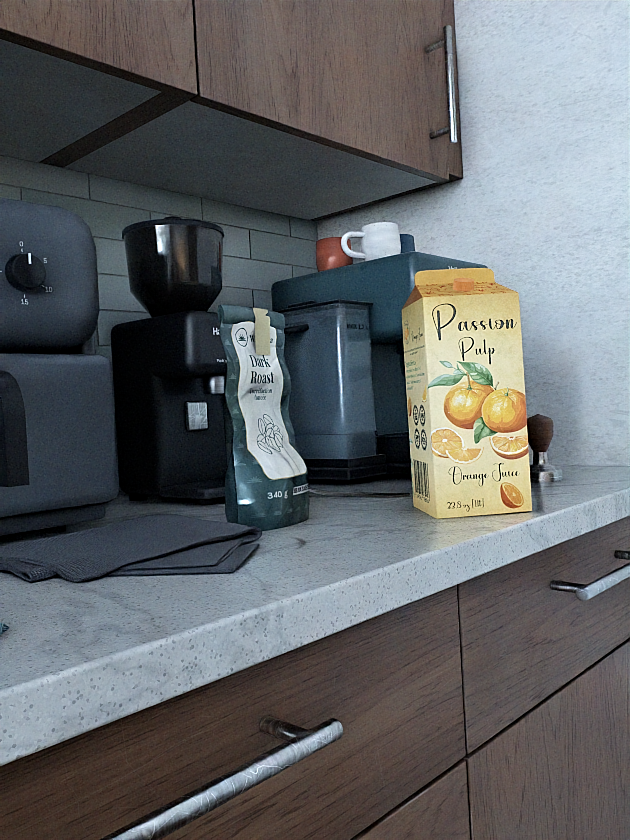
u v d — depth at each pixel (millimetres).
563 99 1057
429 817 548
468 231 1173
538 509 677
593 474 934
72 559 513
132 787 366
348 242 1129
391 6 1040
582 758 742
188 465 908
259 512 640
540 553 692
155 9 744
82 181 1037
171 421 889
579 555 754
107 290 1060
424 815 543
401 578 487
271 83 861
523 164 1104
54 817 336
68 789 341
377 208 1295
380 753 509
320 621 429
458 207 1183
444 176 1125
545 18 1070
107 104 820
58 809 338
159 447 878
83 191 1038
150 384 878
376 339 1030
